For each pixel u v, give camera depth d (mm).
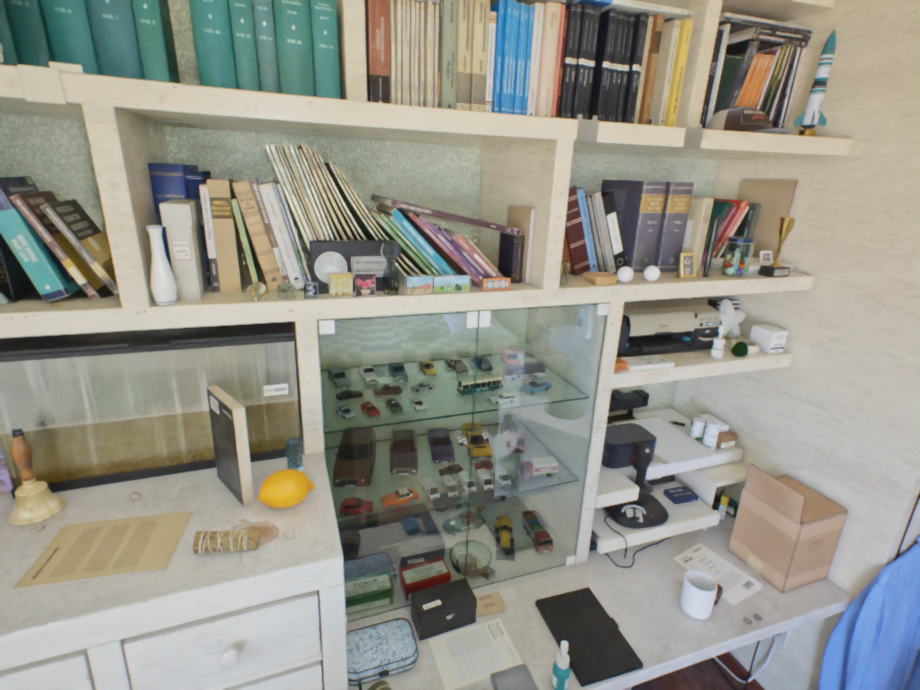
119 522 937
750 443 1842
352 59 1096
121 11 956
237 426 938
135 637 797
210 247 1062
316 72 1096
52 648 749
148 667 810
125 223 913
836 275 1521
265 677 908
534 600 1478
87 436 1091
